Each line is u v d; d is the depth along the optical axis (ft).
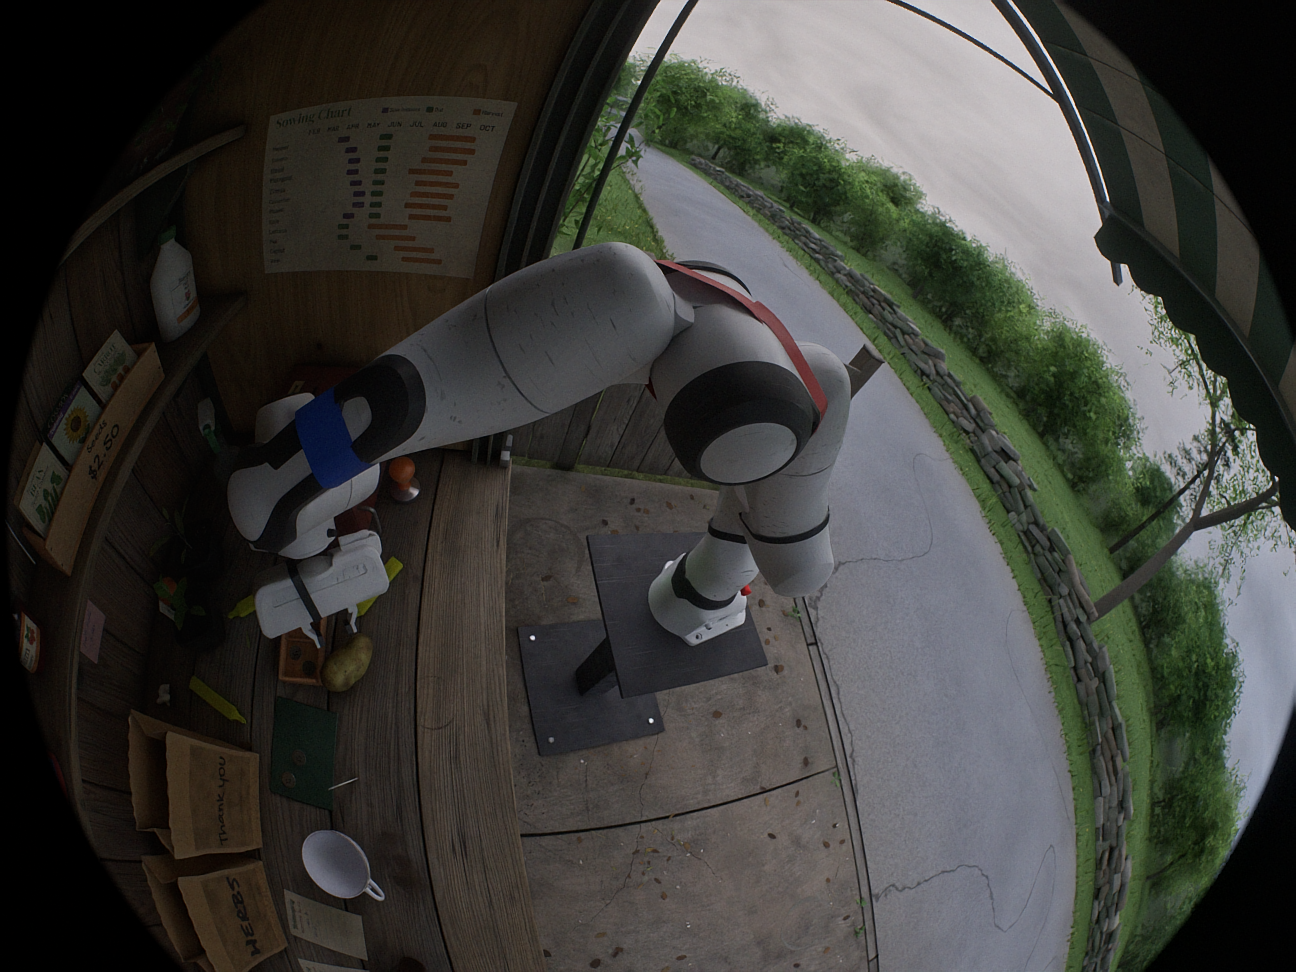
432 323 0.765
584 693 4.408
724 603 2.382
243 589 1.400
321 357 1.610
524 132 1.034
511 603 4.888
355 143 0.801
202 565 1.141
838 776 5.175
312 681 1.354
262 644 1.338
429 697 1.652
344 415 0.695
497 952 1.035
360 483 1.101
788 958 3.199
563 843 3.518
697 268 0.991
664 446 6.343
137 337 0.576
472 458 2.420
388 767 1.380
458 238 1.363
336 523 1.653
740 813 4.409
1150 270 0.856
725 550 2.130
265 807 0.924
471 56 0.667
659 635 2.593
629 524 6.288
